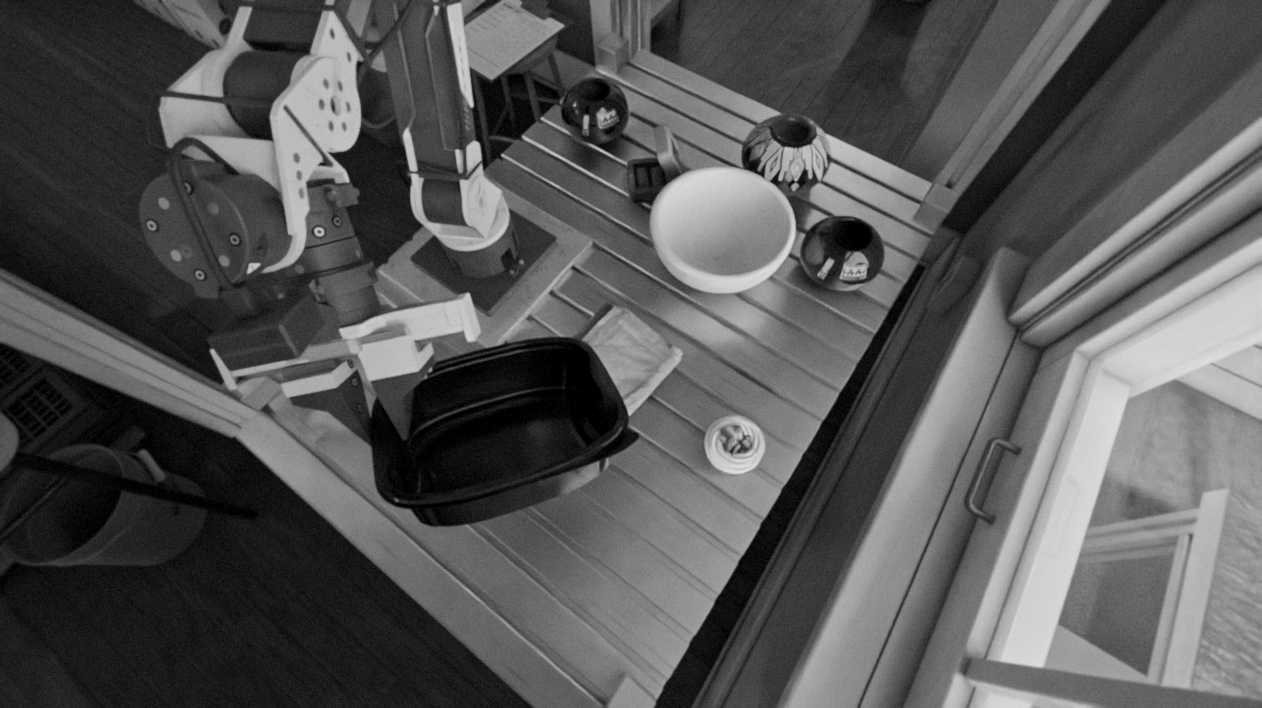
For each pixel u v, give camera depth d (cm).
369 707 121.5
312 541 136.8
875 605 58.1
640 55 92.7
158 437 149.0
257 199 30.5
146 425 150.5
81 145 196.0
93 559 117.1
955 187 74.3
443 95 52.3
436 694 122.4
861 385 152.5
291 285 35.5
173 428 150.0
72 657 126.6
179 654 126.5
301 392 39.8
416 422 48.6
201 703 122.3
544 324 71.0
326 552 135.6
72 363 46.3
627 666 54.3
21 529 116.8
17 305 41.1
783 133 80.7
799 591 102.4
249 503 141.0
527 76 150.2
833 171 81.2
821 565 98.2
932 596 58.4
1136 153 68.5
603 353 68.0
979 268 112.1
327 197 35.6
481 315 70.5
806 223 77.2
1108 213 60.3
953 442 65.5
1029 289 70.5
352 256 38.0
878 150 189.6
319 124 33.4
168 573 134.1
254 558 135.3
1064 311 64.0
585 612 57.5
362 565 134.2
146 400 53.4
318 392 40.2
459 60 51.9
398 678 123.8
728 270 71.8
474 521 41.4
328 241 36.5
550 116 86.9
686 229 74.1
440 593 57.3
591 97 85.5
